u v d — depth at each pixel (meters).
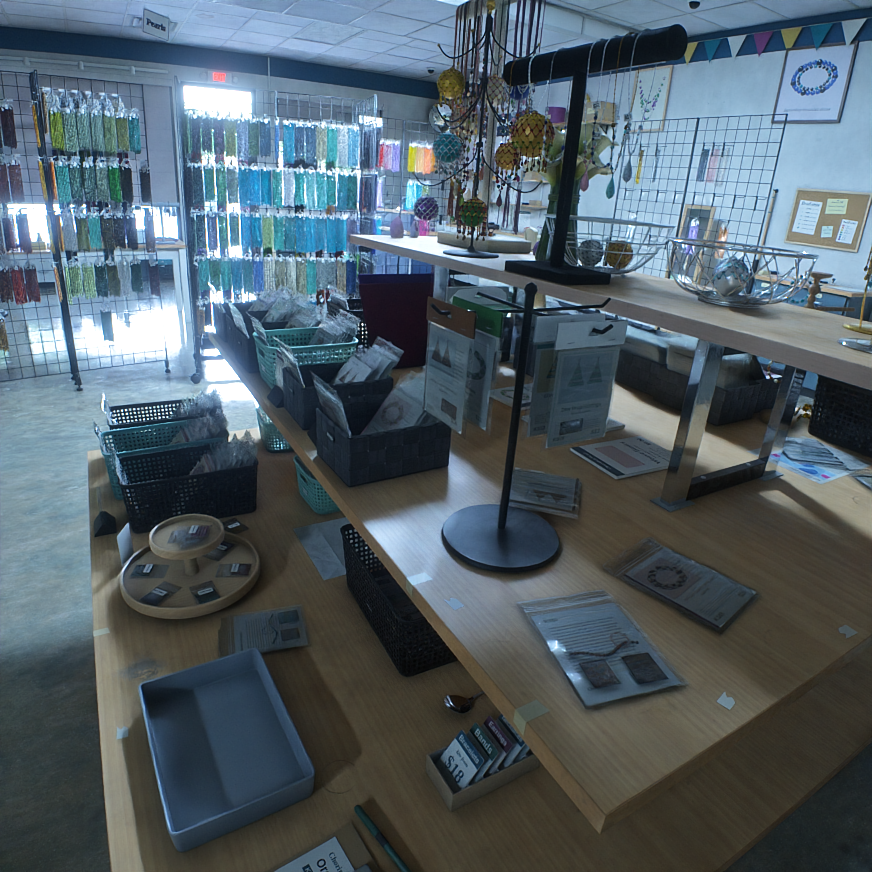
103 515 1.431
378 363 1.269
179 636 1.131
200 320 3.960
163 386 3.953
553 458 1.144
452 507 0.942
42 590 1.944
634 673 0.617
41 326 5.302
